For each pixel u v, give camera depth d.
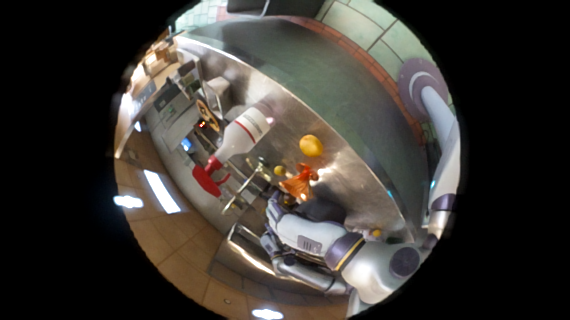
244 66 0.225
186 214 1.875
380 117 0.356
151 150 2.029
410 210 0.304
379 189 0.255
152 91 0.800
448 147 0.098
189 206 2.324
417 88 0.362
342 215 0.502
